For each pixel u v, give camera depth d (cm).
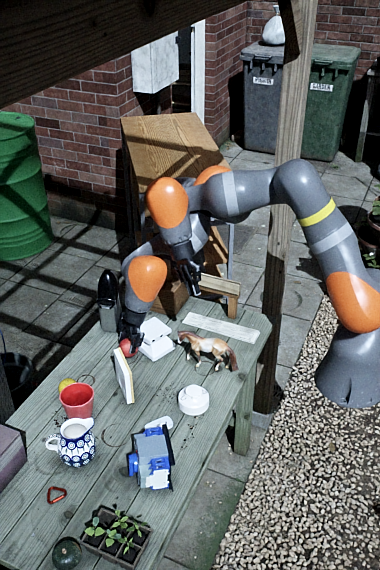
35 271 388.1
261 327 215.8
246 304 354.8
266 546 223.7
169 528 147.8
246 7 554.4
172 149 307.2
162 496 155.5
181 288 220.7
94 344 208.6
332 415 278.5
